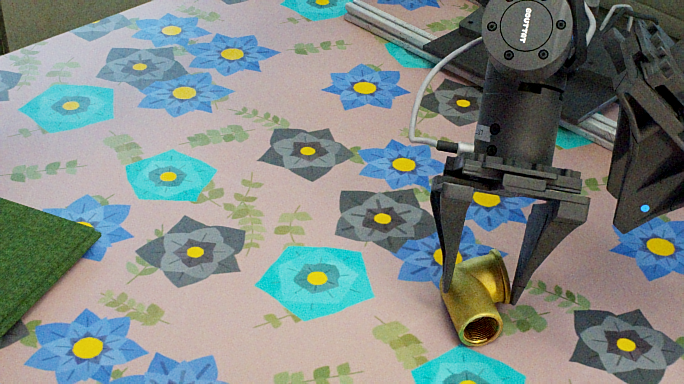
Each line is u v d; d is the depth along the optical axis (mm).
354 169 951
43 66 1077
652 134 658
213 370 745
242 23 1170
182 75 1074
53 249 822
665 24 3070
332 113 1026
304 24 1174
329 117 1020
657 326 800
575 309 812
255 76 1078
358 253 856
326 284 824
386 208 906
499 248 868
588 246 875
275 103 1037
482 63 1065
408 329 786
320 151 972
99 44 1119
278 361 754
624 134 728
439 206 765
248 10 1197
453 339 780
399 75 1091
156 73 1075
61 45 1114
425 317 798
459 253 861
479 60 1070
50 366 742
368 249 860
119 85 1053
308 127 1004
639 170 685
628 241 883
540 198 717
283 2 1216
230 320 787
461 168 728
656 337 790
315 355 761
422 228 886
